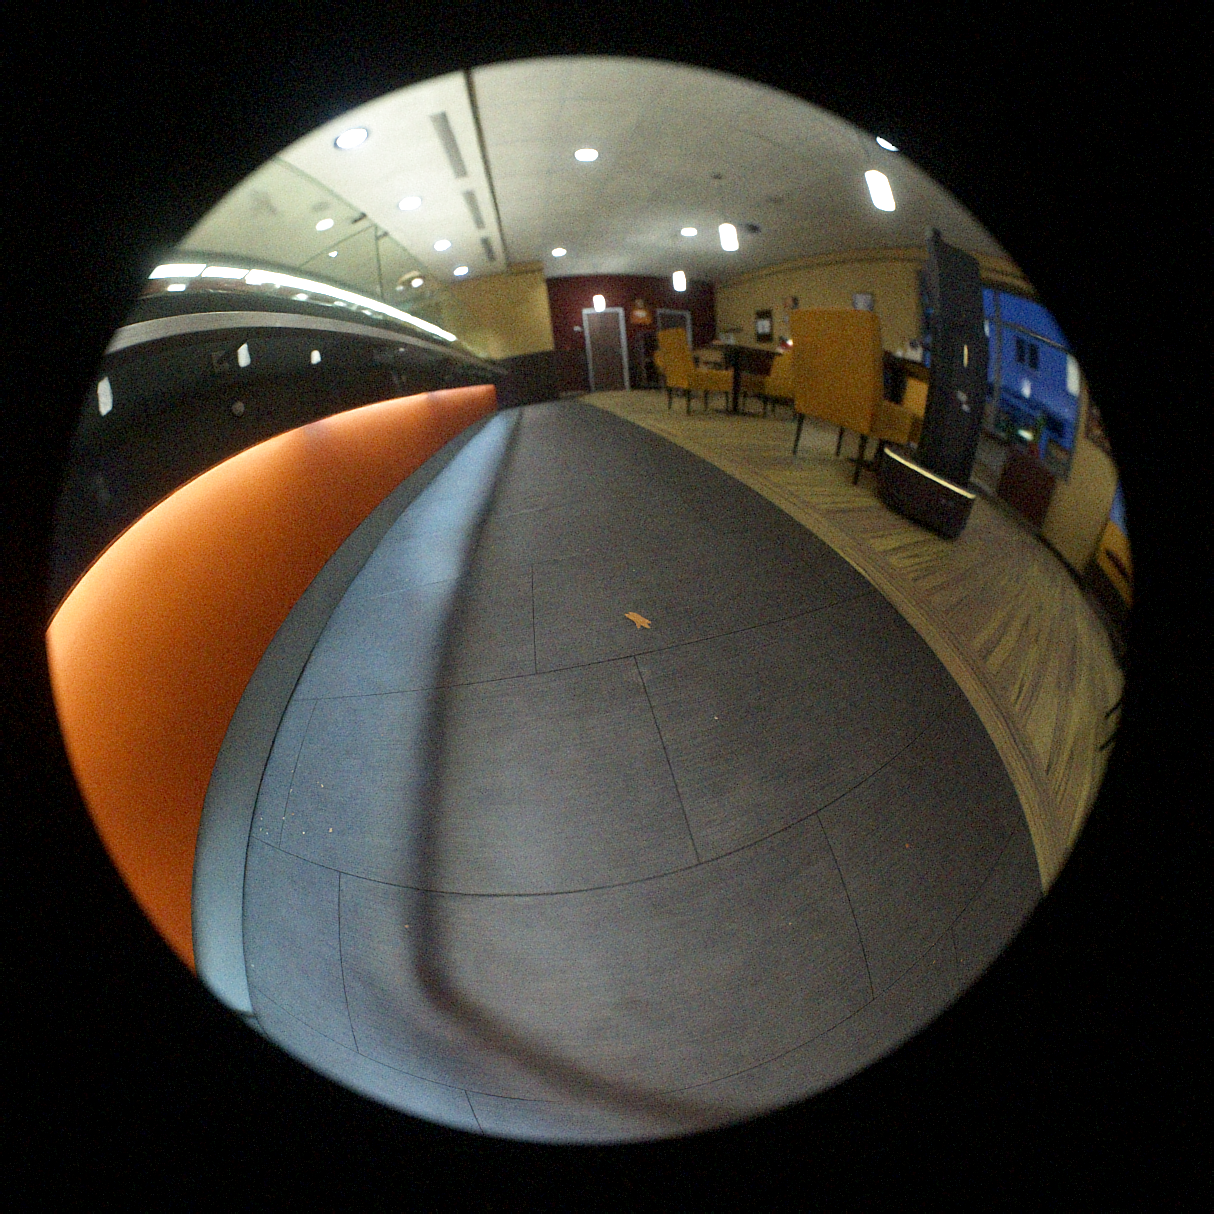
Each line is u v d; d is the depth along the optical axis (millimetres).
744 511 873
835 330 718
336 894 196
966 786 172
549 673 496
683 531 800
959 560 586
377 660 545
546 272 3931
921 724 292
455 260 2438
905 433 892
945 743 246
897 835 190
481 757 389
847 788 272
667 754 372
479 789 351
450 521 1029
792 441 1719
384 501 1053
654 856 272
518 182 1026
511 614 615
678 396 4254
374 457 941
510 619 604
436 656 544
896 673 378
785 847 243
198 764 165
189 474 159
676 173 880
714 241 2373
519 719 434
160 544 148
